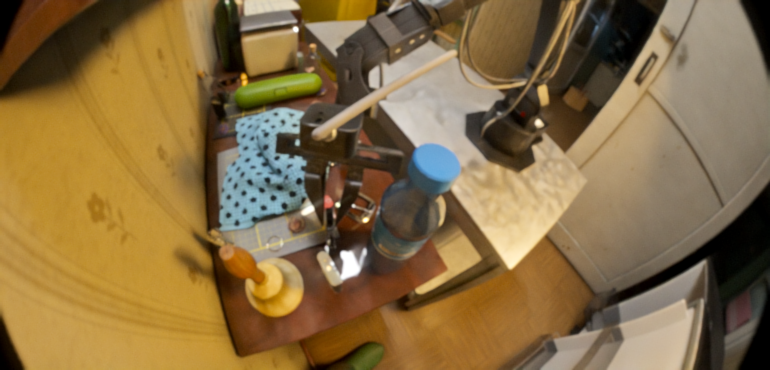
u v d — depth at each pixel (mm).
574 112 2537
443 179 158
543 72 351
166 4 197
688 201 419
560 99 2663
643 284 1056
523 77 400
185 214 244
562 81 2524
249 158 366
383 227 221
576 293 984
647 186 610
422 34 236
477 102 636
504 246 366
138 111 156
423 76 666
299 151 260
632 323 367
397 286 314
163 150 213
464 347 791
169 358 101
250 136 415
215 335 197
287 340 244
